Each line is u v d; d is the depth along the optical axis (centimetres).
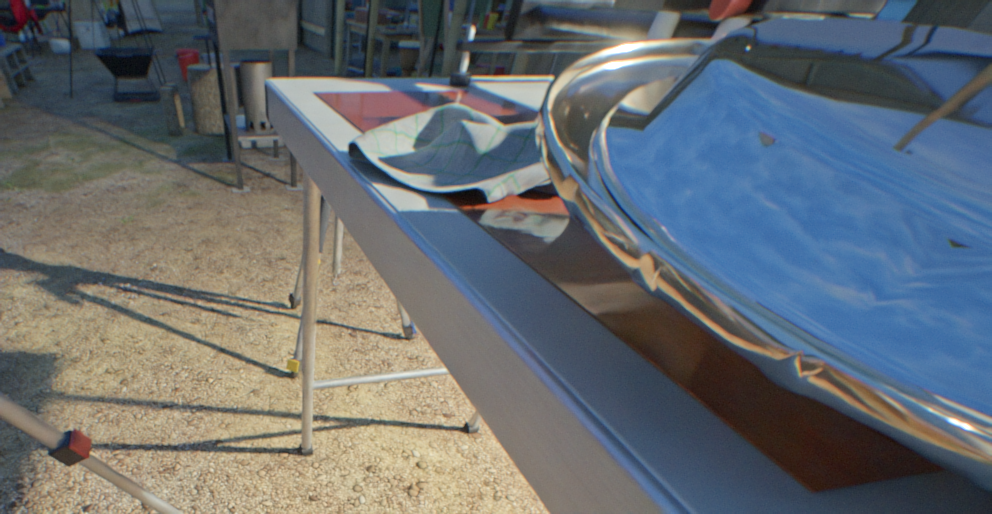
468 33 51.2
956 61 15.0
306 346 82.6
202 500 103.1
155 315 158.1
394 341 149.5
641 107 17.4
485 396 18.9
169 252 193.6
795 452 12.6
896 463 12.4
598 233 12.1
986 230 9.2
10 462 110.0
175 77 507.6
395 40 433.2
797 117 11.4
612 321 17.3
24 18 576.2
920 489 11.9
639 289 19.1
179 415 122.7
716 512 11.2
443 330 21.5
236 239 204.4
